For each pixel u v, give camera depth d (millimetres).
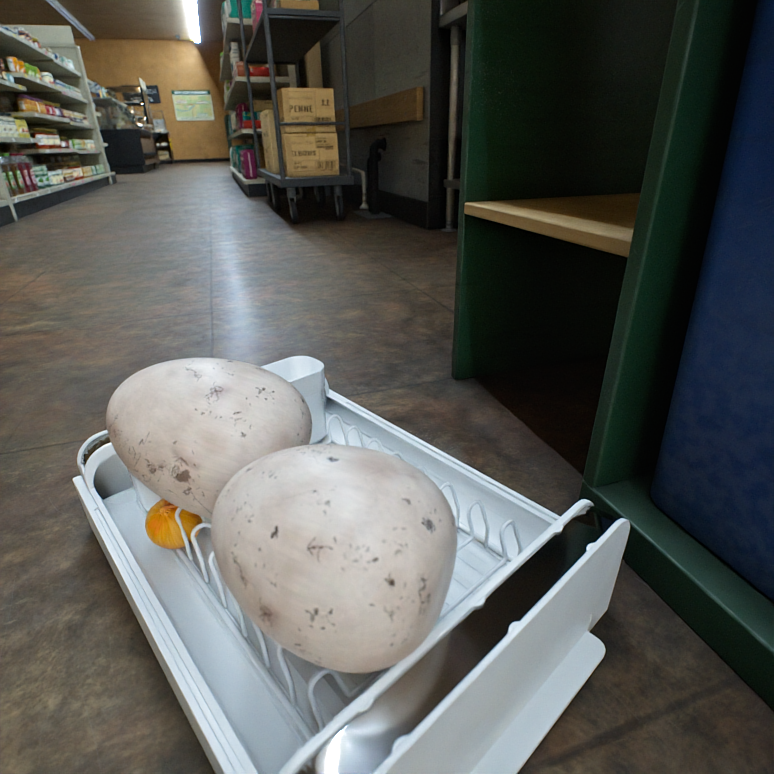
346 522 266
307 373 653
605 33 724
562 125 766
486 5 658
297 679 365
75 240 2440
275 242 2248
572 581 346
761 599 410
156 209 3594
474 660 288
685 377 450
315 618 259
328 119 2614
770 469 387
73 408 846
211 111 14542
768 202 351
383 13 2568
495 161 757
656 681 400
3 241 2477
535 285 879
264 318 1265
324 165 2699
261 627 289
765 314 368
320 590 257
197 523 468
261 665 366
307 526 269
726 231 385
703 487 452
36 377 966
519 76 713
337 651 264
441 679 278
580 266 892
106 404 857
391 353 1038
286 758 317
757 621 392
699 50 361
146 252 2106
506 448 711
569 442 721
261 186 4274
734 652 401
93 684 407
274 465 312
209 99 14396
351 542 261
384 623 258
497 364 930
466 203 764
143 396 379
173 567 467
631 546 501
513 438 734
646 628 444
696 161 403
